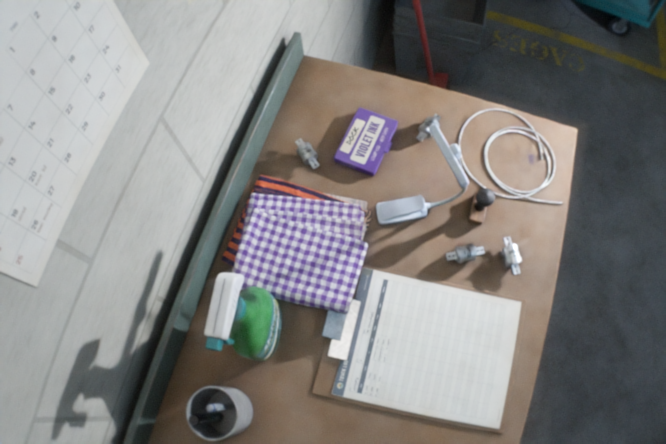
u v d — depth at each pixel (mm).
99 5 407
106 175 514
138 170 578
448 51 1808
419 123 918
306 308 801
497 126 912
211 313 533
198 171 749
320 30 1160
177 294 744
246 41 772
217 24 657
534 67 2067
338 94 947
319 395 751
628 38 2137
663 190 1839
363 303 796
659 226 1783
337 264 800
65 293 488
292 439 727
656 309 1664
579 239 1778
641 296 1686
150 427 721
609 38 2135
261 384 759
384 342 773
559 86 2029
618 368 1596
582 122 1961
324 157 898
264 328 674
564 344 1640
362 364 761
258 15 782
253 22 773
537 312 785
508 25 2159
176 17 550
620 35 2127
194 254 766
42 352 464
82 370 552
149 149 589
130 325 656
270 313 694
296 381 760
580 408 1555
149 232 648
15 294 405
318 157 898
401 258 827
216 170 816
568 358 1621
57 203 438
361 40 1680
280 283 792
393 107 932
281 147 908
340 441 724
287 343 782
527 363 756
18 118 355
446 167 884
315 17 1089
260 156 903
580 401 1564
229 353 778
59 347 495
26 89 354
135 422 673
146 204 620
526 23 2162
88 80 431
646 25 1934
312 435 728
